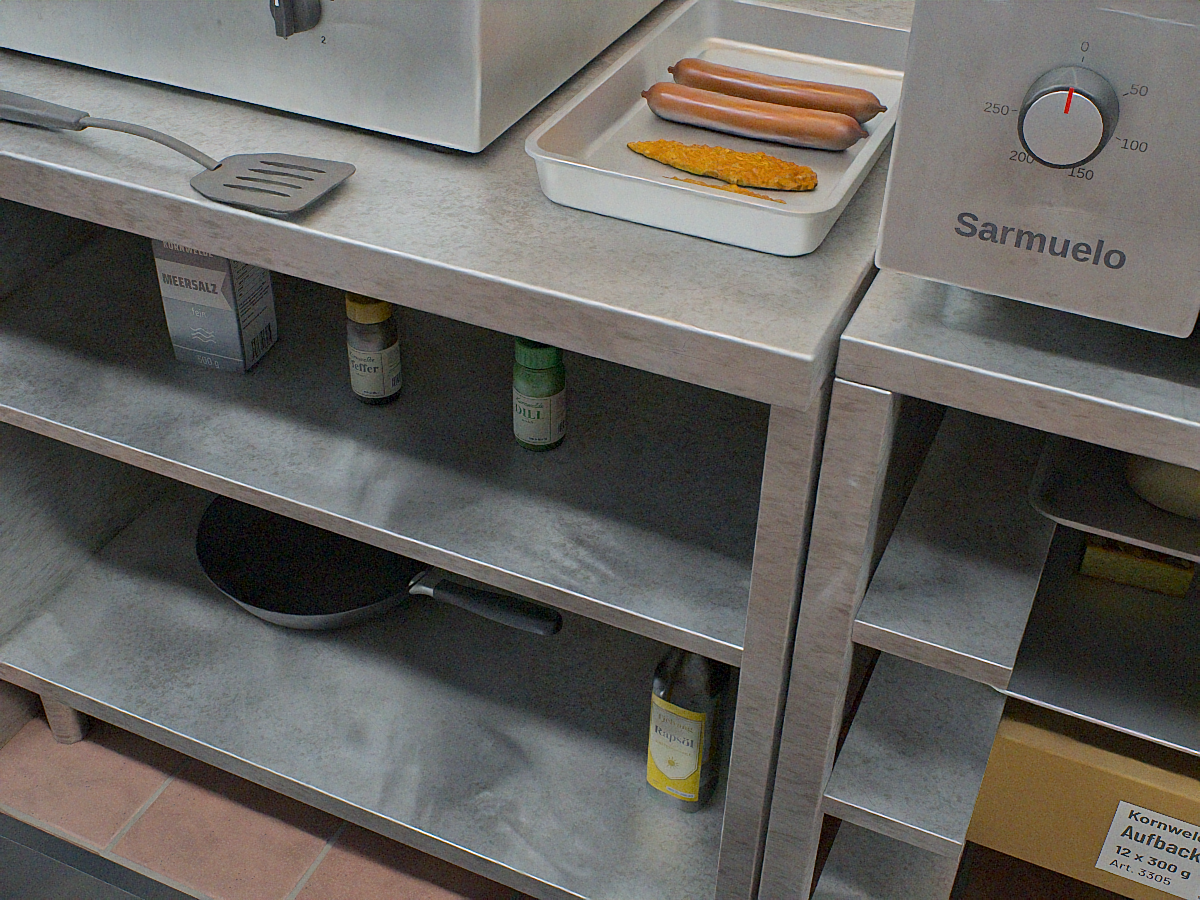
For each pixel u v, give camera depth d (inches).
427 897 56.21
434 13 36.07
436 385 48.91
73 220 55.27
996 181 28.45
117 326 51.52
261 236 35.76
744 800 41.98
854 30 42.95
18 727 62.46
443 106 37.33
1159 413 29.41
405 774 52.64
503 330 34.11
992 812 47.03
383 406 47.86
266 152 38.36
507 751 53.62
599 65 43.69
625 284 33.14
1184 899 45.53
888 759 42.05
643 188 34.52
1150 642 45.99
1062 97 26.07
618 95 39.82
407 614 59.44
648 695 56.05
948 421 43.78
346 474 44.86
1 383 48.49
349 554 62.09
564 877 49.16
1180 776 43.76
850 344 31.58
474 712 55.15
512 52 37.84
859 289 33.63
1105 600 47.54
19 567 57.78
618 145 38.79
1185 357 31.11
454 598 57.09
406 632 58.59
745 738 40.42
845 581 35.53
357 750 53.52
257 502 44.54
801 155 38.52
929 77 27.84
